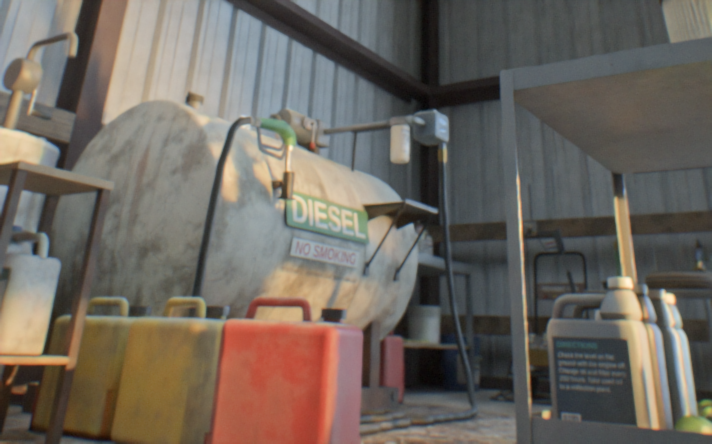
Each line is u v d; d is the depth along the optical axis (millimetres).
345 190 3350
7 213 1966
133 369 2008
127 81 3897
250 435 1670
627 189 5481
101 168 2903
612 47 5973
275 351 1736
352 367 1785
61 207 2999
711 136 1831
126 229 2660
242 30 4804
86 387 2109
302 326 1747
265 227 2739
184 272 2480
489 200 6033
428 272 5216
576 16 6264
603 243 5390
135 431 1909
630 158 2069
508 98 1564
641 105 1627
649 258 5176
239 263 2620
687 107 1626
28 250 2183
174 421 1828
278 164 2997
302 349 1718
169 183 2655
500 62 6500
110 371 2093
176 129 2788
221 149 2564
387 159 6054
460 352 3433
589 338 1321
